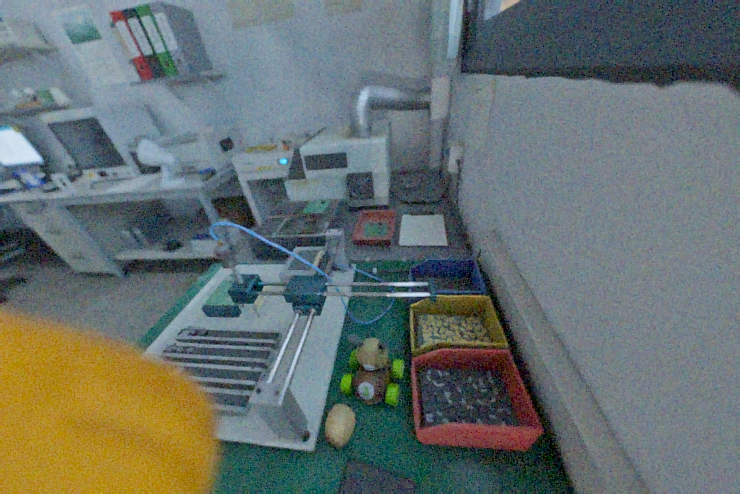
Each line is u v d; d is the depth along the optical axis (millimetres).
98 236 2032
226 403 387
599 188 269
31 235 2493
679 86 191
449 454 333
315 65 1681
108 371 72
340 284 421
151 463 61
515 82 463
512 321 413
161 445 66
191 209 2527
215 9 1574
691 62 184
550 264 359
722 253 166
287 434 343
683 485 191
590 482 243
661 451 207
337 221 919
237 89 1827
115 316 1783
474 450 333
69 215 1803
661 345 206
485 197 637
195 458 74
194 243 1946
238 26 1607
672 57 197
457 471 318
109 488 52
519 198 452
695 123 180
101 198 1653
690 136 184
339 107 1812
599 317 271
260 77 1763
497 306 564
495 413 349
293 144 1663
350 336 372
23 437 52
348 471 321
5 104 2121
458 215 873
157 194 1578
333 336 490
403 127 1836
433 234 837
